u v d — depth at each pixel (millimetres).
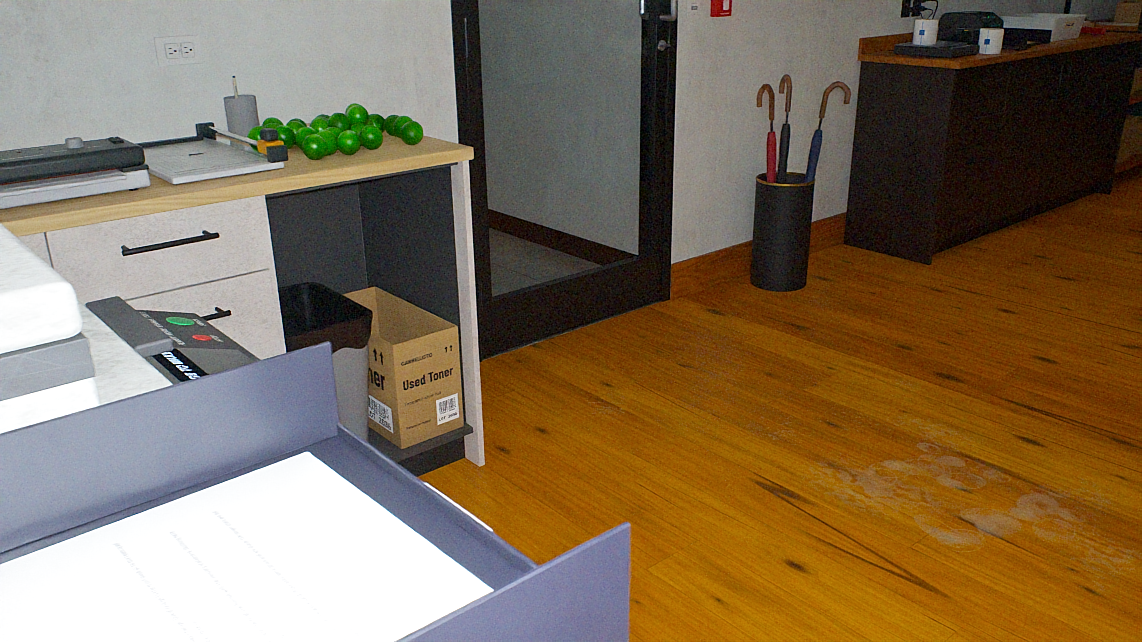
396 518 483
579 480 2573
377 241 2774
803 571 2185
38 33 2180
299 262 2727
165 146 2257
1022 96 4452
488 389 3118
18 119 2201
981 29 4254
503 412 2960
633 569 2199
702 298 3918
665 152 3658
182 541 466
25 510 464
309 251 2738
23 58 2174
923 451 2703
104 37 2272
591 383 3153
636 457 2687
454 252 2464
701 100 3711
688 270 3913
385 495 508
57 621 411
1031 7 5273
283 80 2589
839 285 4054
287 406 544
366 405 2461
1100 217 5038
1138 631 1982
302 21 2579
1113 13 6006
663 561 2227
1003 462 2641
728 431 2828
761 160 4061
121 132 2355
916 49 4179
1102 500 2454
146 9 2316
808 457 2678
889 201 4373
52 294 506
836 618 2030
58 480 470
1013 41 4590
